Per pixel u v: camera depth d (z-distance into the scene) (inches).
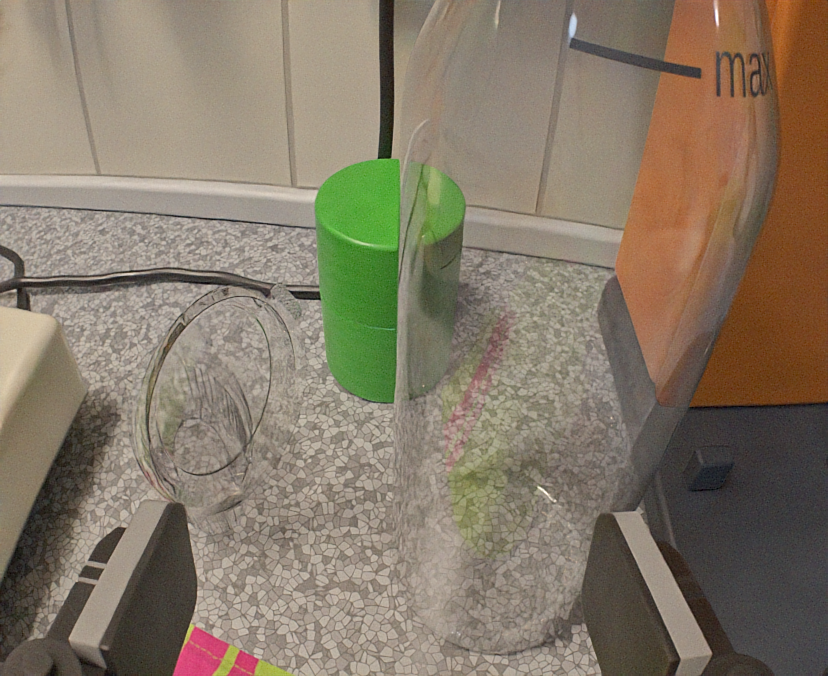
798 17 5.88
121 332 12.33
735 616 7.83
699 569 8.41
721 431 10.25
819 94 6.51
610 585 3.76
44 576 8.40
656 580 3.35
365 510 9.96
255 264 14.03
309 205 14.50
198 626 8.30
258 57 12.53
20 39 12.30
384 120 10.55
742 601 7.99
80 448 10.24
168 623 3.51
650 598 3.20
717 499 9.27
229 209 14.83
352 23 11.86
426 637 8.53
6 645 7.39
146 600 3.18
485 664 8.26
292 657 8.15
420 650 8.38
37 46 12.45
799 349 9.57
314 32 12.06
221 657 7.96
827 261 8.30
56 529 9.04
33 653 2.31
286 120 13.49
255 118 13.53
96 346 12.00
